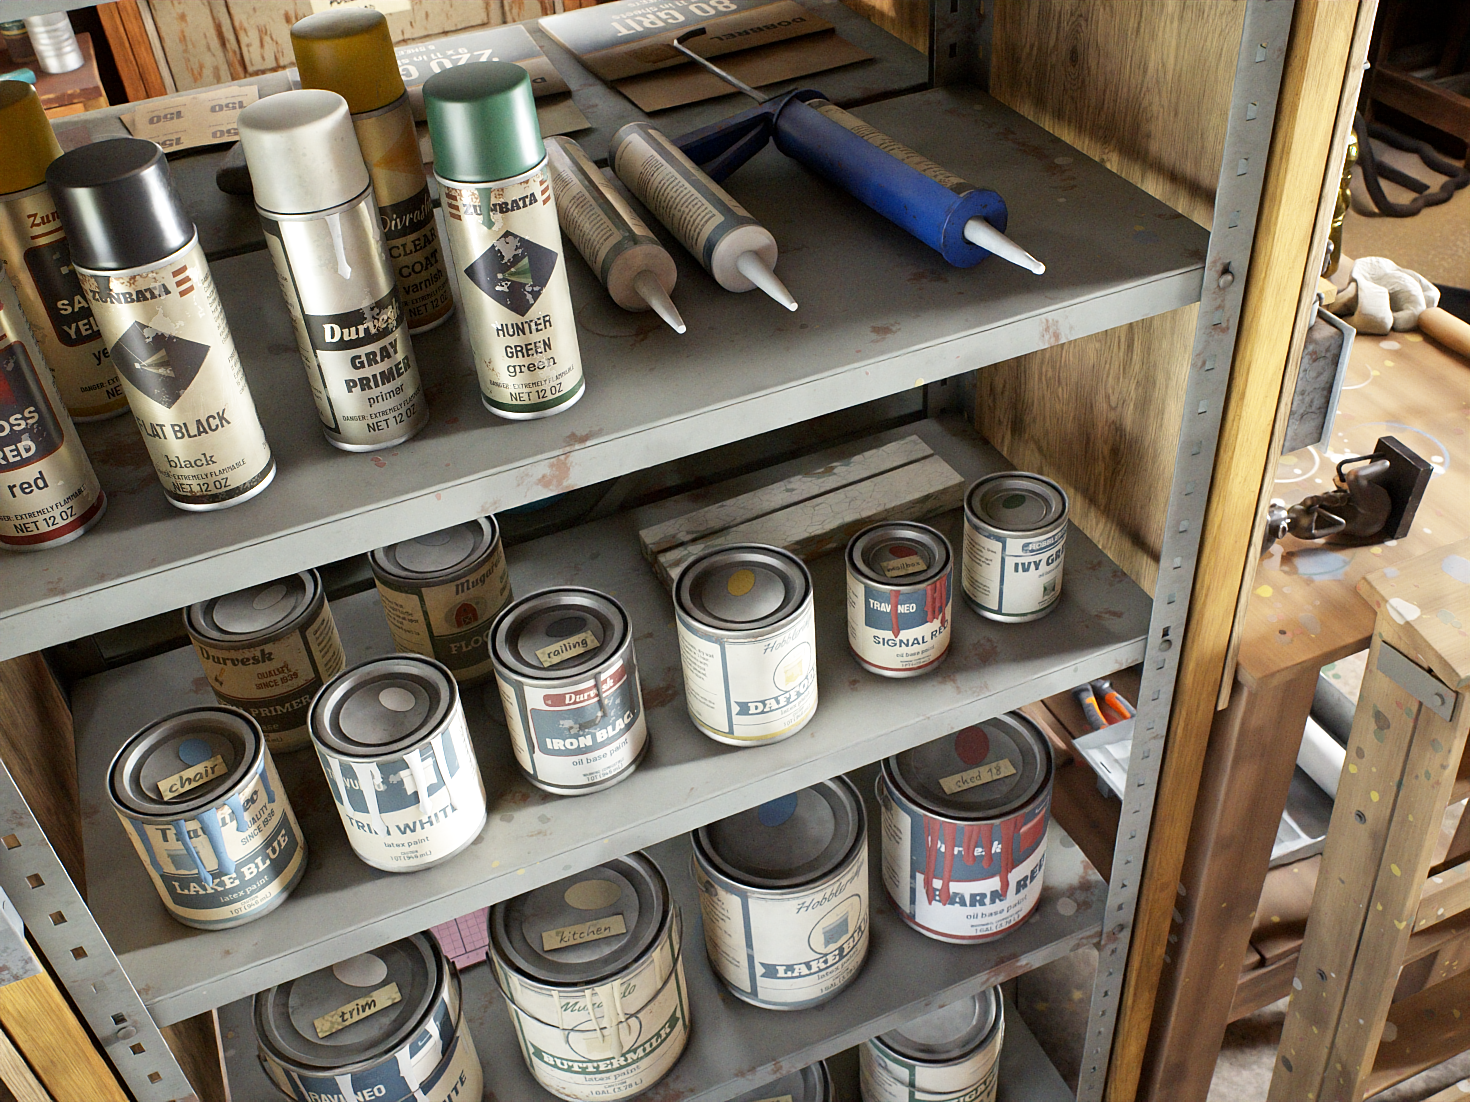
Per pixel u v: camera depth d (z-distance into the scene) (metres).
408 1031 1.208
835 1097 1.790
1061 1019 1.963
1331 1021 1.501
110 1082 1.012
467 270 0.837
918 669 1.189
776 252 0.995
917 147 1.169
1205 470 1.112
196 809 0.974
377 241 0.816
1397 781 1.311
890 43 1.356
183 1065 1.458
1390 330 1.682
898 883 1.456
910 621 1.152
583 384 0.916
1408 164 3.897
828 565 1.312
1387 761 1.315
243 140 0.768
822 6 1.450
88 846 1.112
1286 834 1.863
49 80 2.600
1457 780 1.368
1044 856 1.450
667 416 0.887
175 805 0.972
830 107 1.113
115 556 0.816
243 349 0.990
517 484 0.869
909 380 0.945
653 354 0.946
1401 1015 1.665
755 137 1.141
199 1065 1.538
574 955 1.262
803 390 0.914
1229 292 1.010
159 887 1.028
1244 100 0.916
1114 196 1.075
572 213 1.031
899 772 1.392
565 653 1.070
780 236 1.064
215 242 1.125
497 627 1.096
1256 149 0.944
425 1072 1.236
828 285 1.001
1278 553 1.384
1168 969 1.609
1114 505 1.357
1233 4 1.004
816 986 1.394
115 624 0.815
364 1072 1.188
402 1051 1.197
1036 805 1.355
